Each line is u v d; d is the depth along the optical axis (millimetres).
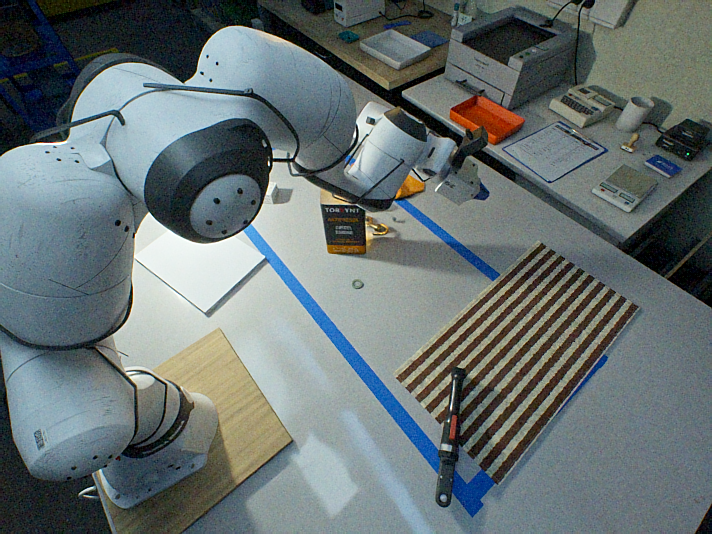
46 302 313
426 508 655
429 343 832
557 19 1484
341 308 892
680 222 1498
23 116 2340
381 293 915
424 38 1710
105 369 429
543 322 859
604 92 1481
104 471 624
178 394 623
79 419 377
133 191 309
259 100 322
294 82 346
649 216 1123
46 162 276
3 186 264
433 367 800
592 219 1136
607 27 1362
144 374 550
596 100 1389
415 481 680
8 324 328
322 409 756
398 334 851
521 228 1033
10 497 1342
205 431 690
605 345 824
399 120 584
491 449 705
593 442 714
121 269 344
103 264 320
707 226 1427
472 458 698
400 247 999
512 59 1304
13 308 314
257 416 736
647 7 1242
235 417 735
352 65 1645
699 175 1227
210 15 3167
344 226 893
